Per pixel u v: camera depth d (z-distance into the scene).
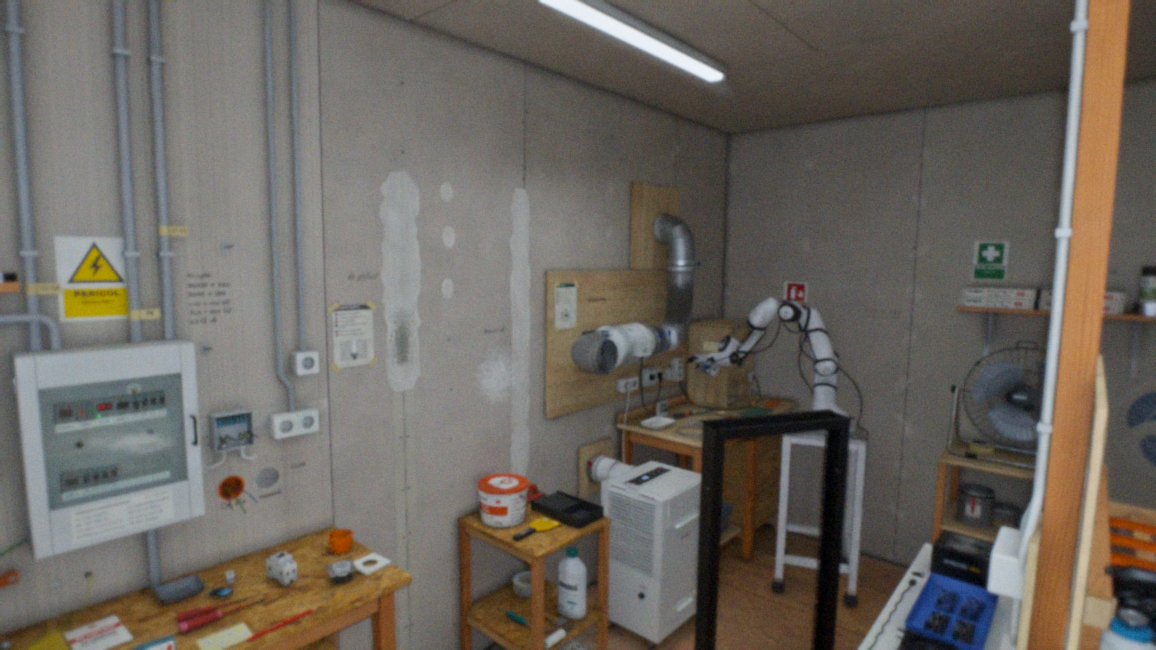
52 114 1.324
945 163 3.089
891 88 2.806
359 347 2.051
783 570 3.318
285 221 1.736
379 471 2.149
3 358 1.295
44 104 1.312
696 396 3.670
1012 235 2.920
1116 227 2.656
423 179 2.192
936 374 3.188
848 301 3.465
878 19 2.011
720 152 3.827
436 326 2.287
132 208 1.433
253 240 1.674
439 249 2.270
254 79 1.641
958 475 3.120
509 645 2.288
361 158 2.004
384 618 1.619
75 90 1.351
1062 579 0.901
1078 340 0.870
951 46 2.243
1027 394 2.693
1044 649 0.921
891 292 3.308
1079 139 0.852
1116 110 0.822
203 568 1.637
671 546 2.566
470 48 2.302
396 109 2.086
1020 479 2.967
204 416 1.614
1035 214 2.852
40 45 1.298
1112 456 2.721
